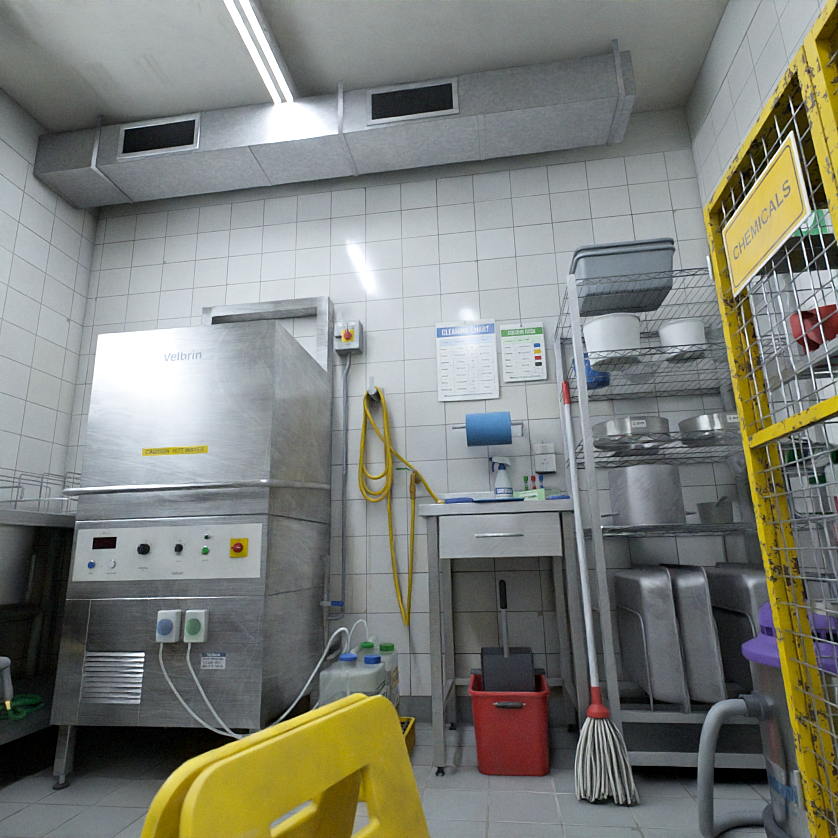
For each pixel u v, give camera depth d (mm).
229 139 2715
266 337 2058
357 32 2457
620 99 2464
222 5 2322
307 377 2384
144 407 2063
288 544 2057
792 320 1057
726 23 2392
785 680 1044
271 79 2634
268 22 2401
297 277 3015
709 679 1782
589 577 2435
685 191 2802
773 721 1230
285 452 2082
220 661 1799
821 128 837
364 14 2376
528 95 2523
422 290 2886
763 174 1017
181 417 2031
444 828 1485
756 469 1126
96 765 2014
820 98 834
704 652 1803
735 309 1214
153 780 1866
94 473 2028
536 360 2692
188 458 1987
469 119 2563
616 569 2426
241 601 1836
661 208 2799
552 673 2365
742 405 1160
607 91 2467
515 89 2541
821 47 837
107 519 1979
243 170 2860
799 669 1038
